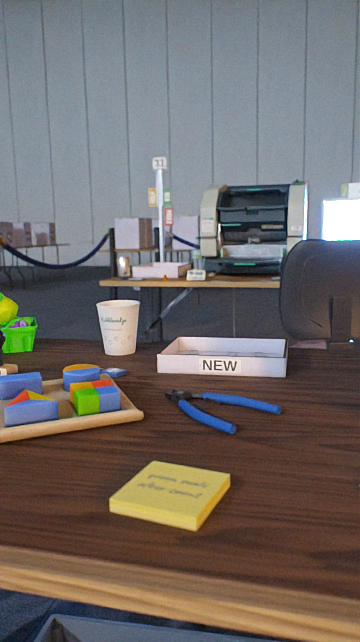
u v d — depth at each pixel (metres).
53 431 0.576
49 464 0.515
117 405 0.632
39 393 0.675
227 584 0.343
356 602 0.322
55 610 1.390
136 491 0.436
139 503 0.417
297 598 0.332
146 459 0.522
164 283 2.630
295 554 0.367
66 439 0.576
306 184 2.733
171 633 1.016
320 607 0.329
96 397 0.619
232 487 0.463
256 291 8.192
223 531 0.396
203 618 0.380
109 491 0.460
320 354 0.935
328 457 0.519
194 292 8.213
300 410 0.653
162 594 0.385
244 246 2.878
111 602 0.398
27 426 0.561
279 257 2.701
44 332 5.202
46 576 0.409
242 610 0.371
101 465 0.511
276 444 0.552
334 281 1.751
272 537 0.387
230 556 0.366
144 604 0.390
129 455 0.532
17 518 0.419
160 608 0.387
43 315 6.251
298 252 1.740
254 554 0.367
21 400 0.599
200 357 0.819
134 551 0.373
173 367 0.831
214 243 2.766
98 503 0.440
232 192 3.008
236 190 2.804
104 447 0.553
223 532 0.395
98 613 1.376
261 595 0.338
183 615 0.384
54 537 0.392
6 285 9.822
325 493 0.449
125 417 0.605
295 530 0.396
